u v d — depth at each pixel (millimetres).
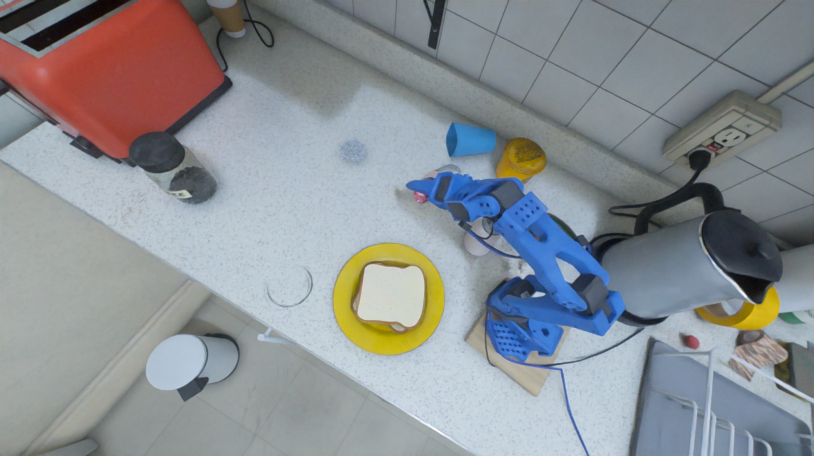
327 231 560
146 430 1105
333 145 636
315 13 694
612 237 653
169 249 506
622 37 469
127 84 473
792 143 472
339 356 482
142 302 1011
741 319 529
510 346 494
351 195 597
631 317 570
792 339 621
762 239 419
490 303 468
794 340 621
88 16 447
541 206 321
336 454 1162
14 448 864
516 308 390
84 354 913
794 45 389
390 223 586
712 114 473
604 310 311
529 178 633
